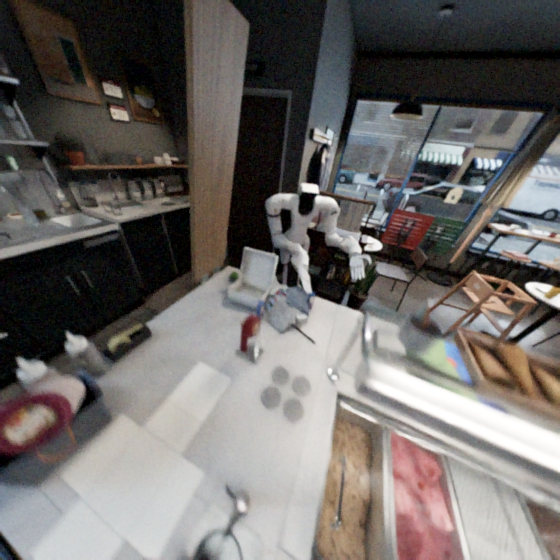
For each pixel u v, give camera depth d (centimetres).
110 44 163.5
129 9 167.2
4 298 116.1
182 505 44.0
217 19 54.7
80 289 149.9
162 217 203.2
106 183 191.0
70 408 41.3
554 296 176.6
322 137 214.1
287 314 92.1
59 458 46.1
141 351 73.4
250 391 66.3
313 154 223.9
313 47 152.7
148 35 184.5
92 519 41.0
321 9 141.3
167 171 244.8
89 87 159.3
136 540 39.6
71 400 42.8
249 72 175.2
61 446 45.3
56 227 138.9
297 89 169.7
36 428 38.4
